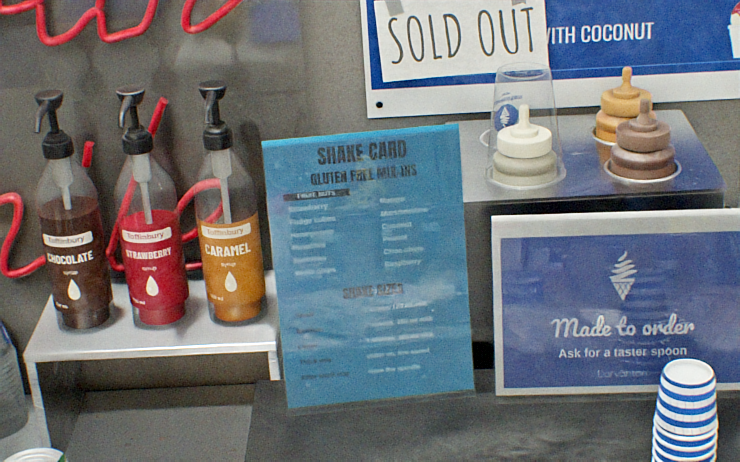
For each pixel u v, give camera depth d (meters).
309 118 1.718
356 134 1.387
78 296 1.632
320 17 1.661
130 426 1.799
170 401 1.851
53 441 1.692
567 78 1.688
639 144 1.484
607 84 1.692
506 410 1.440
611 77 1.688
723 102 1.709
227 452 1.729
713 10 1.650
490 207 1.473
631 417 1.413
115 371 1.879
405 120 1.719
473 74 1.686
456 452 1.374
